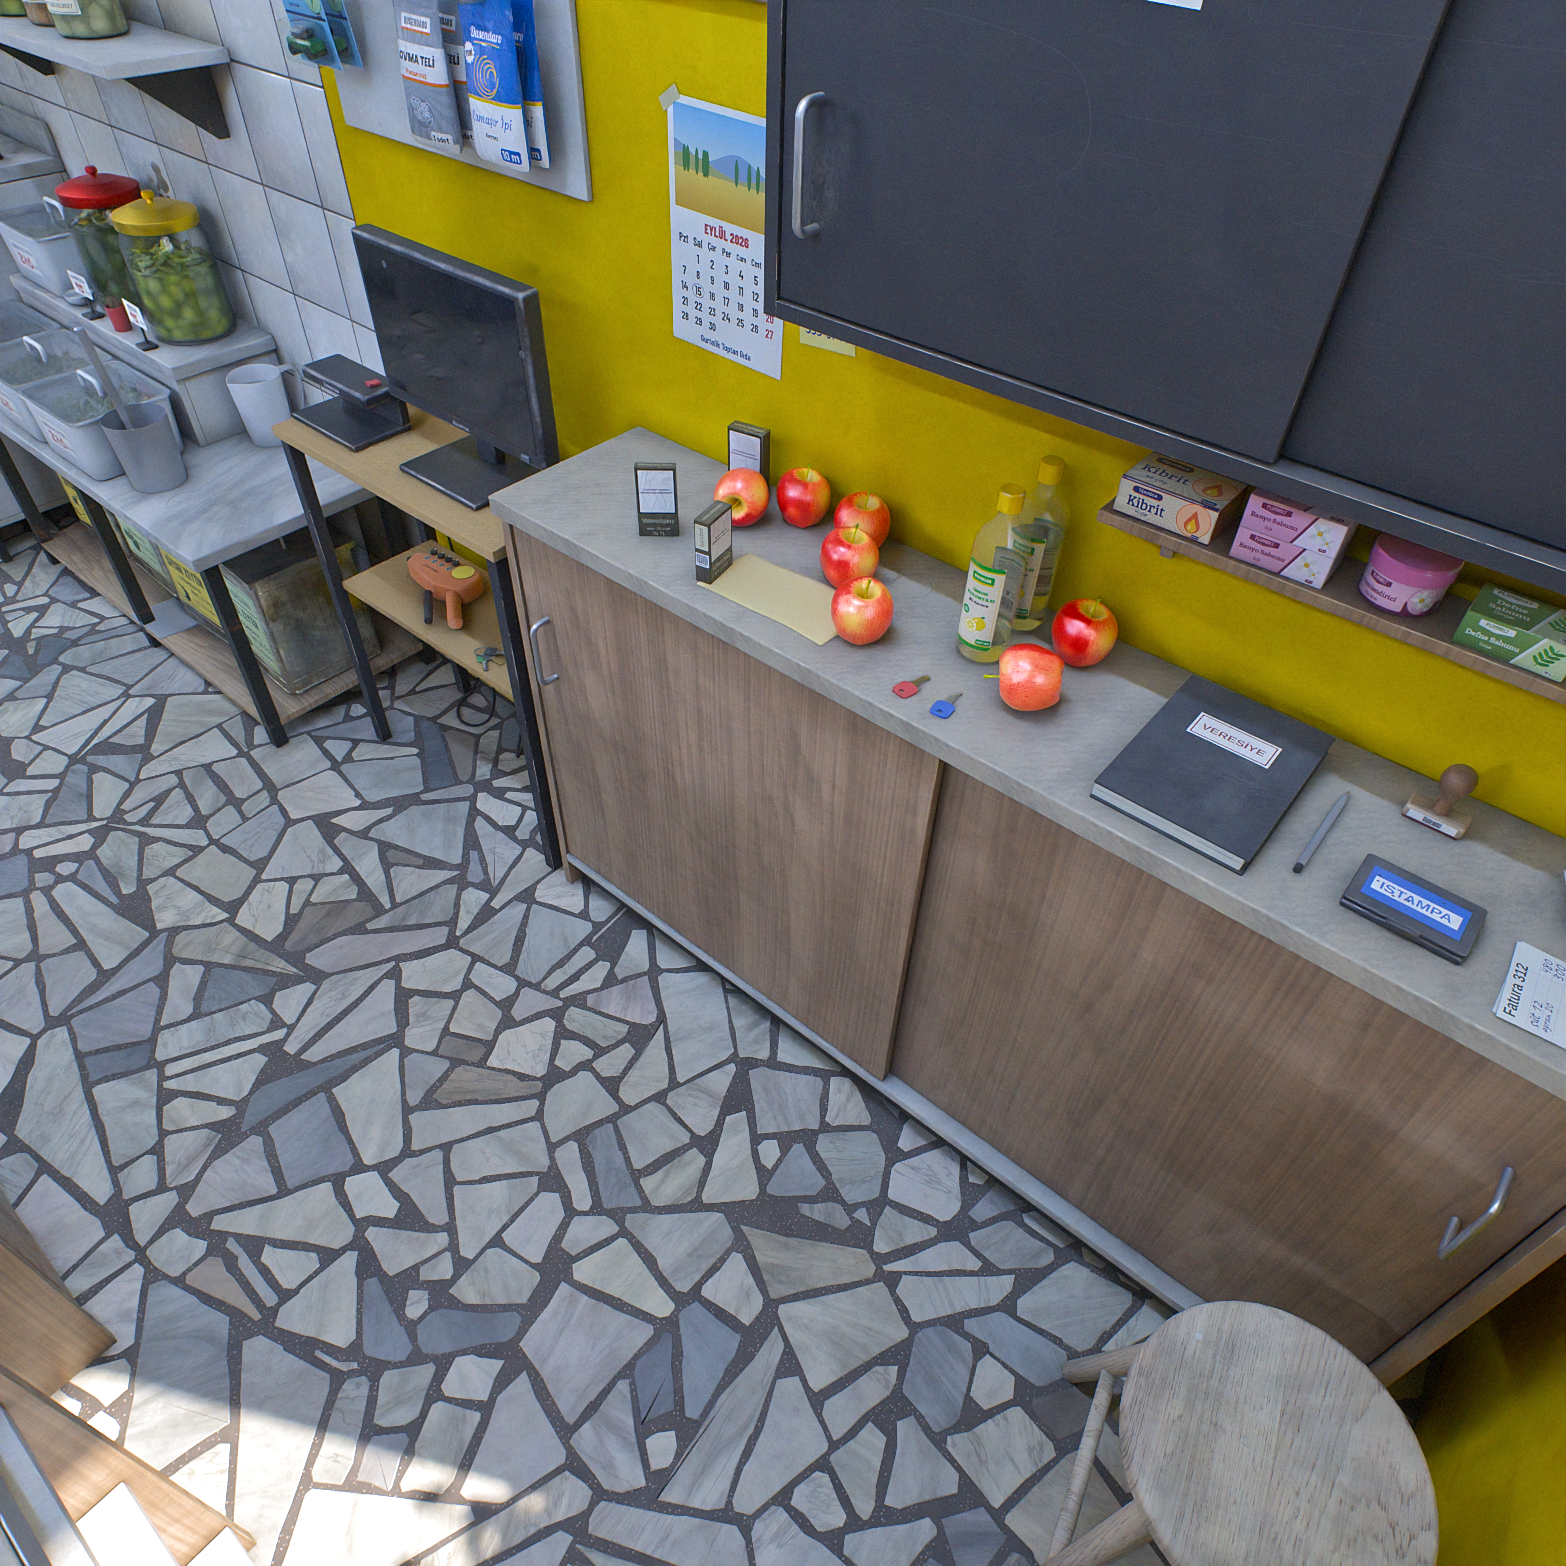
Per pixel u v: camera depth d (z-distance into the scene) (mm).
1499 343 751
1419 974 946
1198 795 1070
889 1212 1643
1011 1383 1475
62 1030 1837
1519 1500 1057
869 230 1007
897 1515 1362
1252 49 738
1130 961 1206
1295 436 874
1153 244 848
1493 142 696
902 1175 1686
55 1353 1405
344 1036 1842
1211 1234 1379
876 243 1010
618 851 1885
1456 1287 1143
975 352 1002
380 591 2079
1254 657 1192
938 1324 1529
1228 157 782
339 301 2053
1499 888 1020
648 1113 1752
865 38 912
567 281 1604
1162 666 1257
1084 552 1264
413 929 2011
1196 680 1203
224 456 2278
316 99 1766
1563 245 701
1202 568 1177
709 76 1255
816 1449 1412
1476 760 1091
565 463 1575
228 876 2092
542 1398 1449
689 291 1453
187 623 2564
